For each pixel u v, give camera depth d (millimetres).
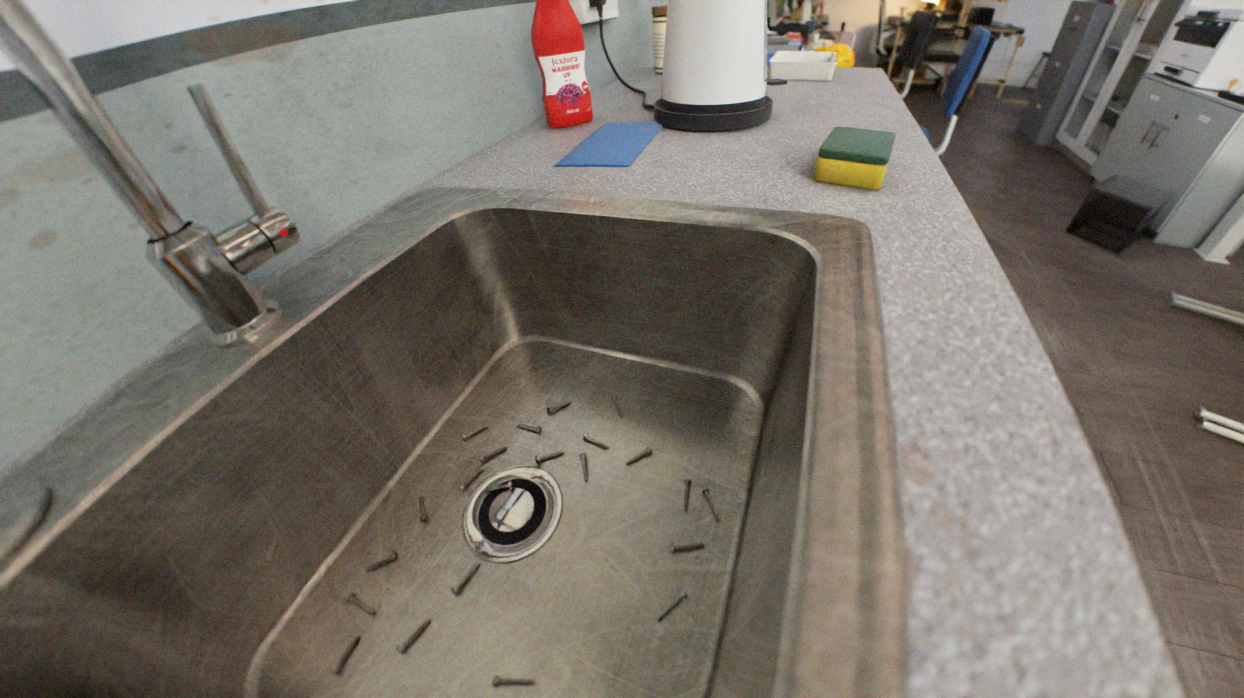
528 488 358
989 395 188
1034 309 1548
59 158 208
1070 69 2615
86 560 176
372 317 333
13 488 176
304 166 366
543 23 522
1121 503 951
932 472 163
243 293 262
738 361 419
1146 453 1042
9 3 137
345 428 323
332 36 358
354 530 337
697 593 285
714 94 516
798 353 272
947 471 162
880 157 348
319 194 386
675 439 384
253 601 264
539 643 269
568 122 614
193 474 226
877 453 167
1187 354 1294
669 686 246
